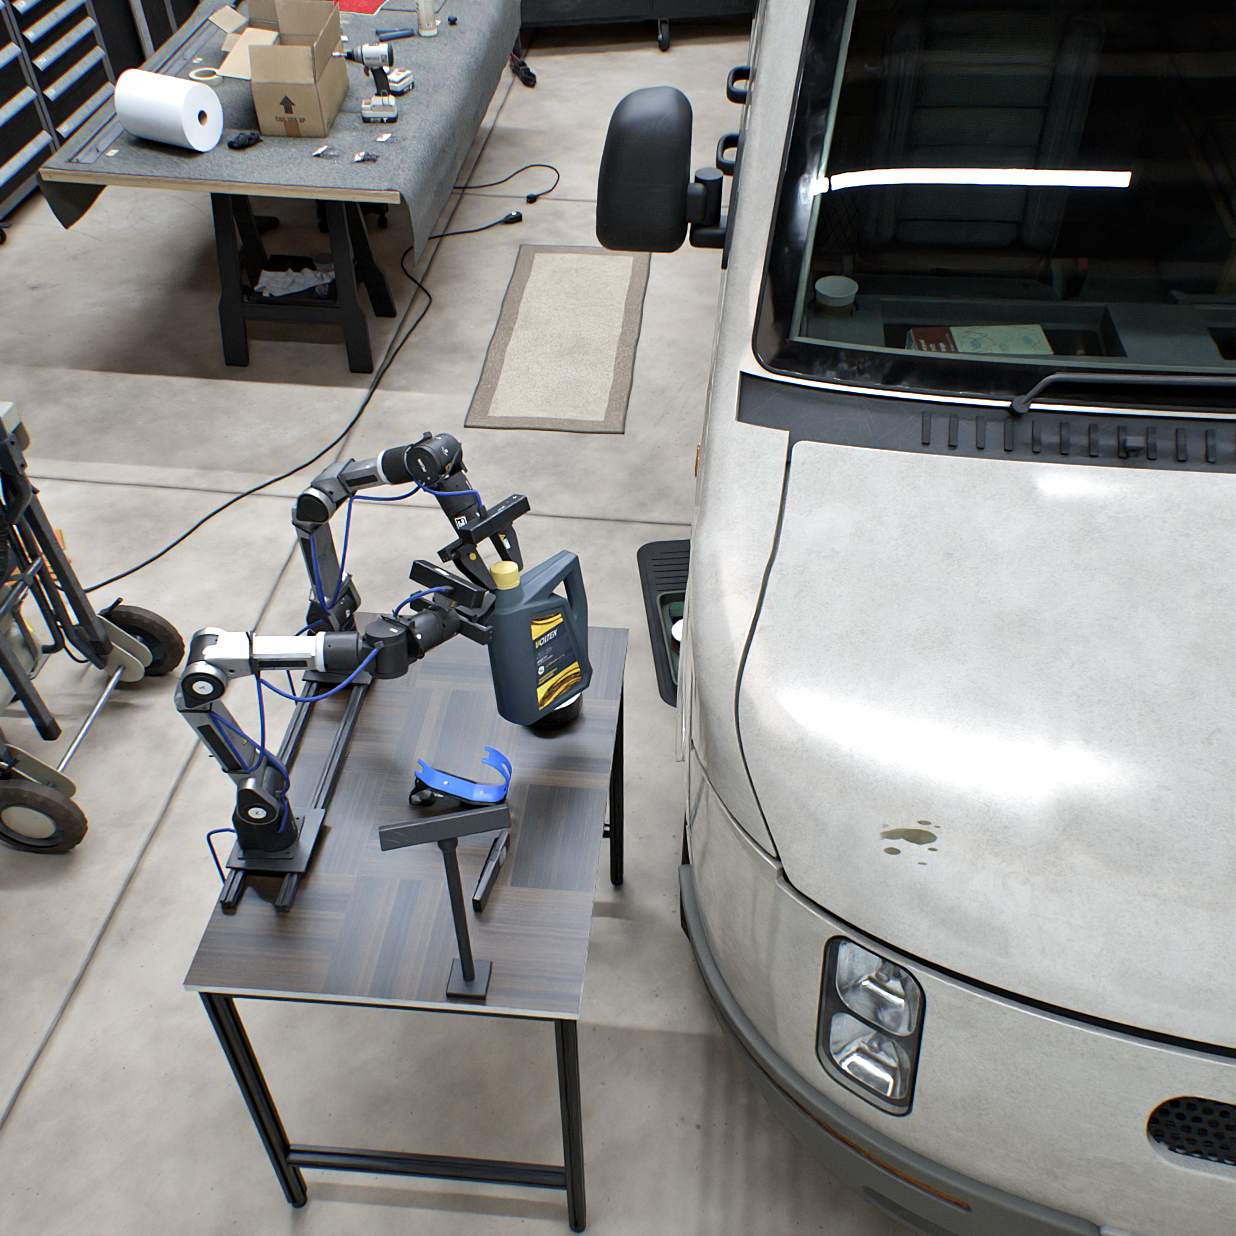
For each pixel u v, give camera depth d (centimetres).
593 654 240.1
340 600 225.8
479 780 217.0
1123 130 470.0
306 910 197.8
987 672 181.9
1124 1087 170.0
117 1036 273.2
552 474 423.7
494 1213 245.3
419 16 494.9
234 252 452.6
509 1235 242.4
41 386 462.5
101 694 348.1
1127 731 175.4
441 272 528.9
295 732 222.8
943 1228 201.8
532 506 410.6
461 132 469.6
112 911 296.3
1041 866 171.7
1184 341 218.3
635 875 302.2
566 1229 243.0
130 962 286.3
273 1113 223.2
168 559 390.8
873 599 189.2
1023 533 191.8
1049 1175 180.7
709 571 199.0
